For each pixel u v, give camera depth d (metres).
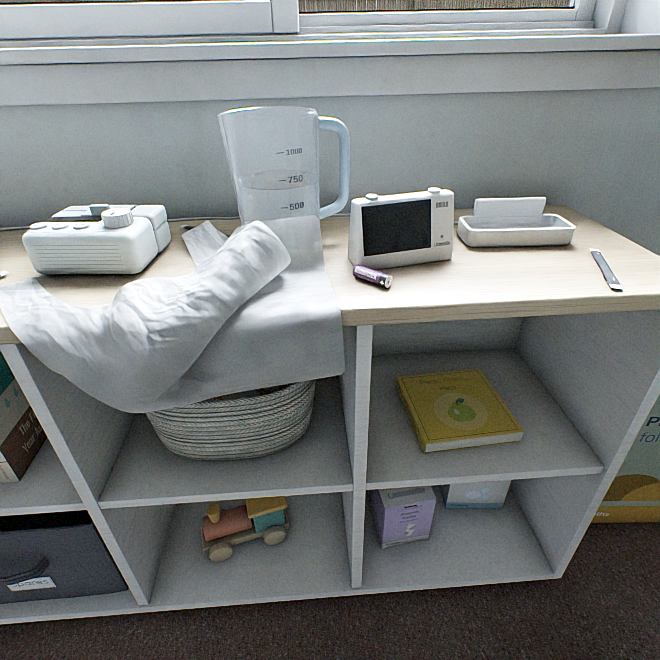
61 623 0.788
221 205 0.707
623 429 0.585
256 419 0.593
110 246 0.487
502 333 0.860
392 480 0.613
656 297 0.457
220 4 0.646
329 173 0.691
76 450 0.548
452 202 0.512
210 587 0.772
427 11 0.713
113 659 0.739
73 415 0.545
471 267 0.520
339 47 0.574
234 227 0.660
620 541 0.897
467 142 0.680
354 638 0.758
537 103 0.656
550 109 0.661
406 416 0.721
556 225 0.598
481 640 0.752
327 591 0.762
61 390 0.522
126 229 0.492
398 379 0.767
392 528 0.793
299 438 0.668
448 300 0.452
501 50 0.589
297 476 0.623
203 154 0.662
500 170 0.707
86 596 0.763
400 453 0.655
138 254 0.501
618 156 0.708
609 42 0.592
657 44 0.597
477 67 0.613
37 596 0.752
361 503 0.632
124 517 0.673
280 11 0.656
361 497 0.624
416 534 0.821
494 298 0.453
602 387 0.623
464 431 0.658
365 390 0.512
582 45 0.592
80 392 0.565
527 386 0.779
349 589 0.764
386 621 0.780
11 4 0.640
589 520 0.691
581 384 0.671
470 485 0.852
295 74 0.603
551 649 0.738
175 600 0.754
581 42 0.590
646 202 0.755
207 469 0.637
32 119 0.622
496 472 0.621
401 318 0.450
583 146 0.695
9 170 0.657
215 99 0.614
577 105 0.661
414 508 0.773
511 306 0.451
